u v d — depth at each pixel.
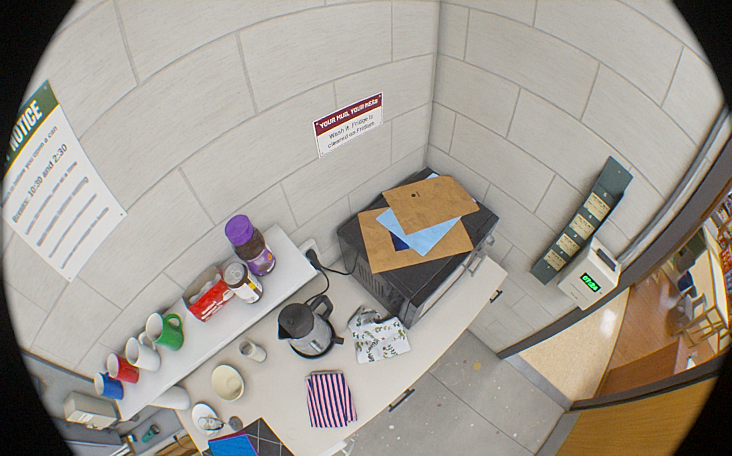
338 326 0.939
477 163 0.909
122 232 0.349
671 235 0.329
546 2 0.325
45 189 0.133
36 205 0.117
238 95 0.416
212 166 0.471
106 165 0.256
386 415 1.414
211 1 0.231
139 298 0.451
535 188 0.756
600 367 1.341
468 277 1.039
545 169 0.683
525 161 0.732
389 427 1.358
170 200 0.427
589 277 0.604
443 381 1.540
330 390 0.770
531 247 0.908
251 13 0.306
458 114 0.836
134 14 0.135
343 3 0.410
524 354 1.580
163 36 0.213
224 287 0.544
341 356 0.870
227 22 0.287
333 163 0.748
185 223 0.488
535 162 0.701
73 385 0.218
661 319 1.369
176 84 0.299
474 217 0.880
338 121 0.656
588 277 0.608
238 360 0.838
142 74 0.229
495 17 0.475
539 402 1.317
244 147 0.506
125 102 0.231
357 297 1.008
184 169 0.419
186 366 0.462
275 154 0.583
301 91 0.519
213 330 0.531
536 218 0.818
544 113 0.573
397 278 0.759
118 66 0.176
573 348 1.521
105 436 0.302
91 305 0.308
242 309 0.570
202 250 0.569
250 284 0.525
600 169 0.507
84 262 0.269
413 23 0.571
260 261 0.581
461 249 0.806
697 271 1.508
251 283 0.529
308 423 0.709
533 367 1.503
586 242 0.641
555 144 0.602
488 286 1.009
